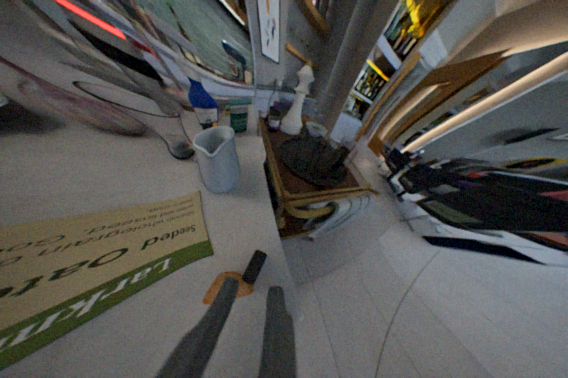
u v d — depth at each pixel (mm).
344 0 1421
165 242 108
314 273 894
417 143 2345
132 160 168
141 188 142
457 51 2124
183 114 315
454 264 1335
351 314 709
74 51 244
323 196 408
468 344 869
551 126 3392
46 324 83
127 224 113
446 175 1295
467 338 889
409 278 1023
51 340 80
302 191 397
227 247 136
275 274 131
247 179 215
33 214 115
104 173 147
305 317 635
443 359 769
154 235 110
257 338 87
